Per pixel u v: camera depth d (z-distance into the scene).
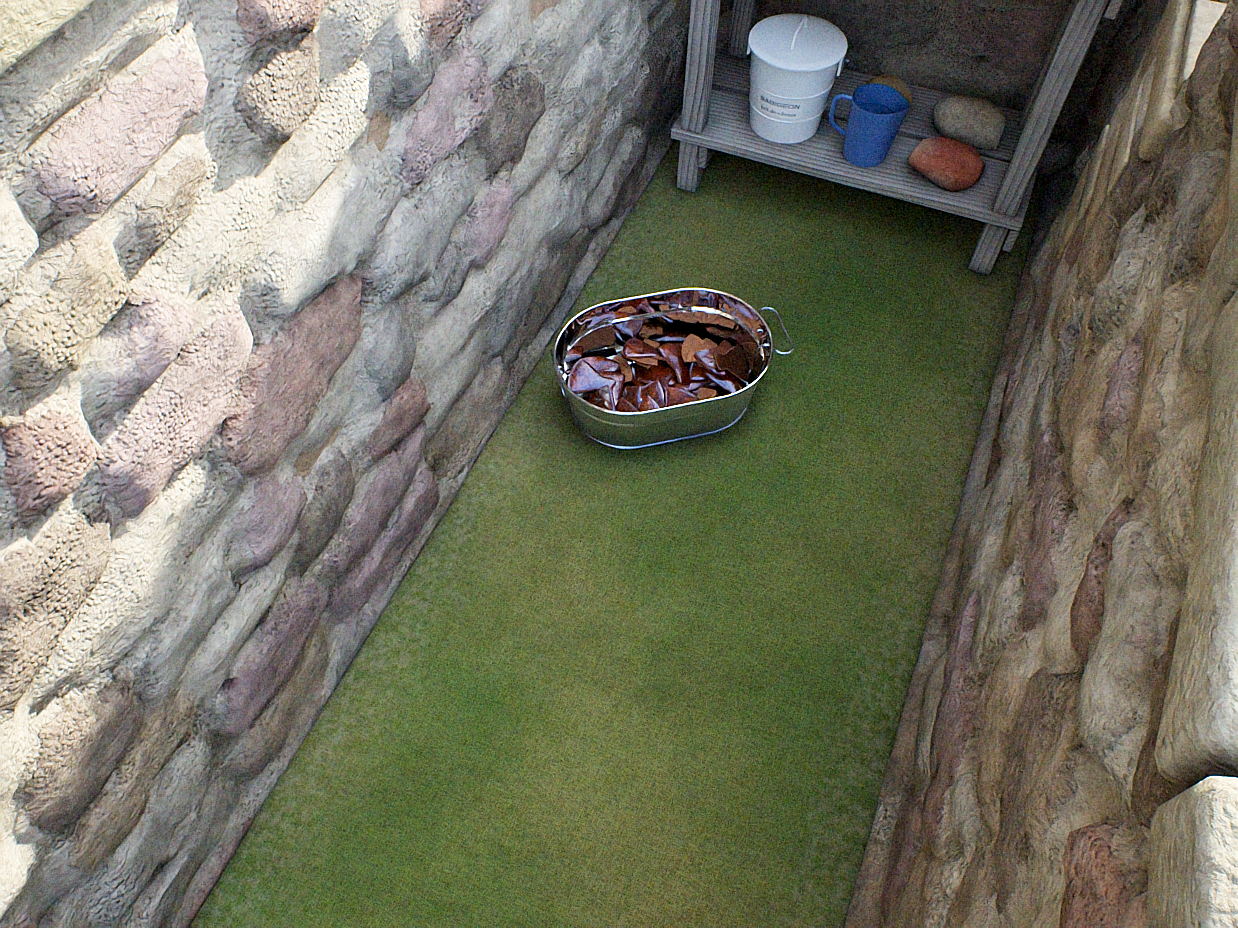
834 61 2.108
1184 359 0.839
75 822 1.178
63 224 0.904
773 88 2.159
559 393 2.078
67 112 0.872
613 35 1.992
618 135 2.236
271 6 1.005
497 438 2.011
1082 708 0.760
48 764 1.099
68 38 0.816
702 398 2.005
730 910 1.505
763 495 1.934
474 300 1.750
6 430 0.915
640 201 2.417
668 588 1.818
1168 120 1.310
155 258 1.022
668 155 2.518
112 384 1.003
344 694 1.704
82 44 0.828
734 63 2.449
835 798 1.602
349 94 1.224
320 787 1.614
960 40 2.324
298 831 1.575
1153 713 0.681
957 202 2.158
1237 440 0.573
